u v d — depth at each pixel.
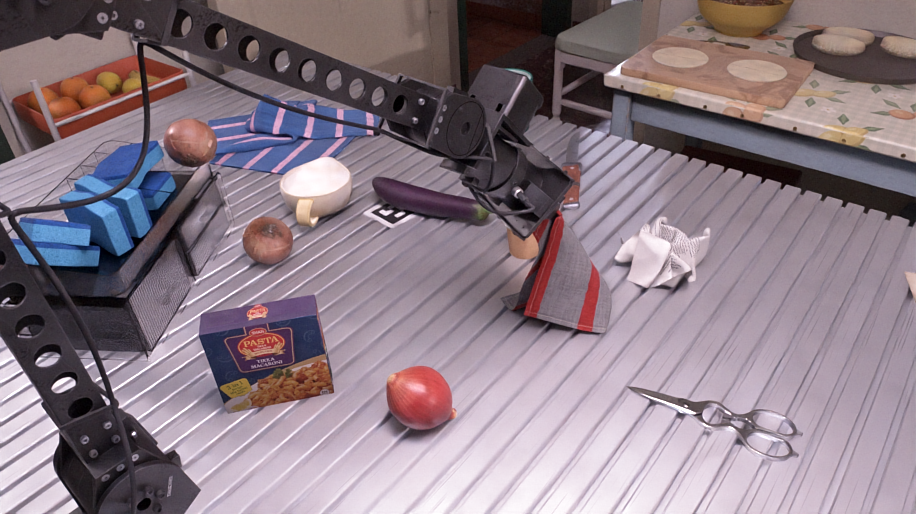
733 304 0.952
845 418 0.786
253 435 0.802
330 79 1.667
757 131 1.428
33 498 0.750
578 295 0.903
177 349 0.928
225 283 1.045
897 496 0.701
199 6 0.445
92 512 0.520
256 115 1.394
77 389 0.485
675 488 0.736
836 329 0.921
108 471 0.509
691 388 0.833
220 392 0.807
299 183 1.210
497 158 0.736
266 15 1.990
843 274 0.995
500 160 0.740
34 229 0.808
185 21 2.078
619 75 1.541
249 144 1.365
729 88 1.419
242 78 1.707
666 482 0.729
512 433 0.790
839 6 1.736
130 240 0.915
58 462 0.553
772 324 0.934
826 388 0.823
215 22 0.457
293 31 2.090
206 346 0.764
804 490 0.713
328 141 1.392
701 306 0.952
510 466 0.754
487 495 0.726
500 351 0.898
